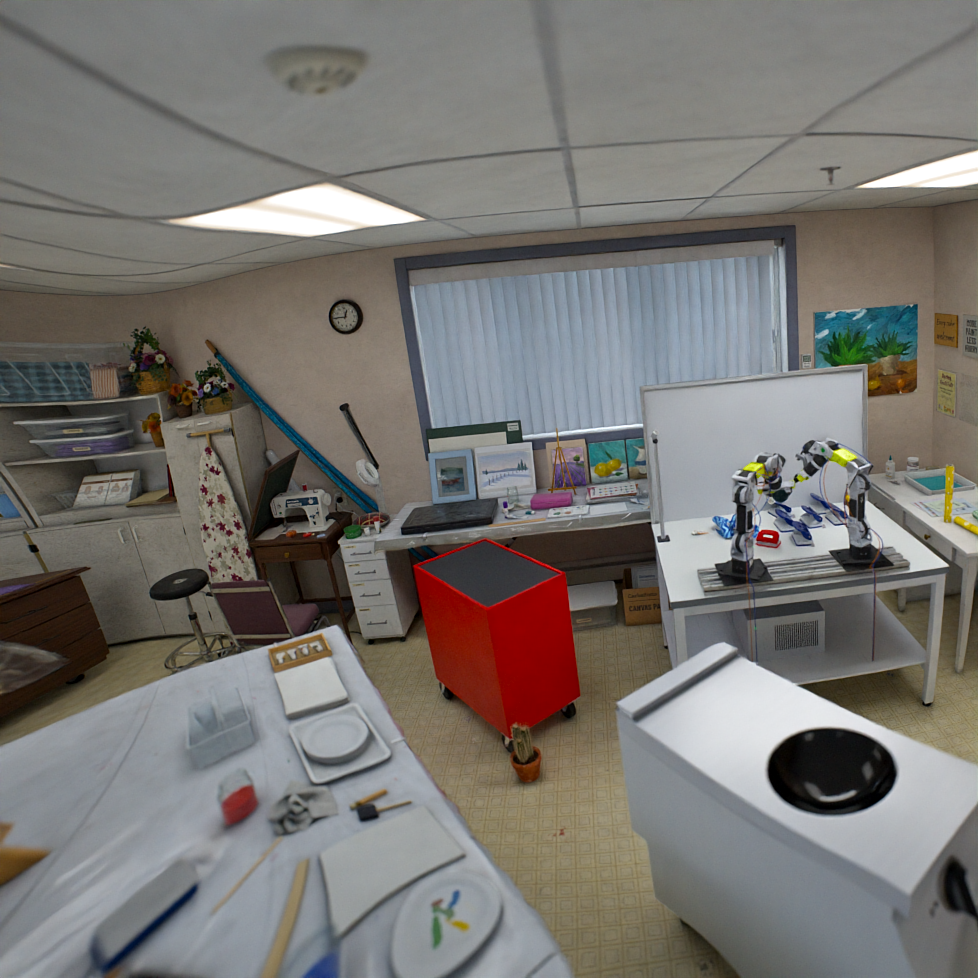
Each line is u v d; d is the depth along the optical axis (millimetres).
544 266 3751
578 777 2556
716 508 3342
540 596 2670
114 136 938
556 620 2749
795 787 1376
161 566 3546
